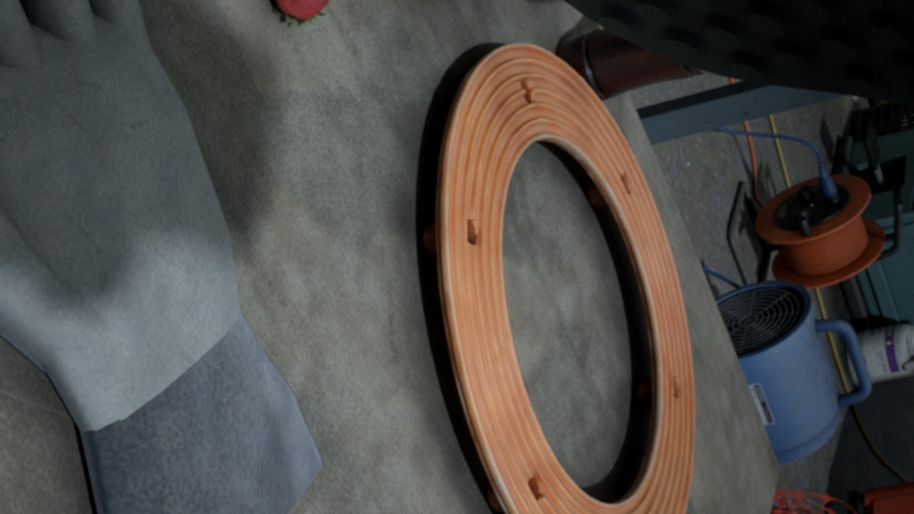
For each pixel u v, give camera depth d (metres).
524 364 0.669
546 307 0.699
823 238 3.425
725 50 0.098
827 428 2.990
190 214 0.449
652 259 0.762
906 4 0.081
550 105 0.695
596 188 0.759
